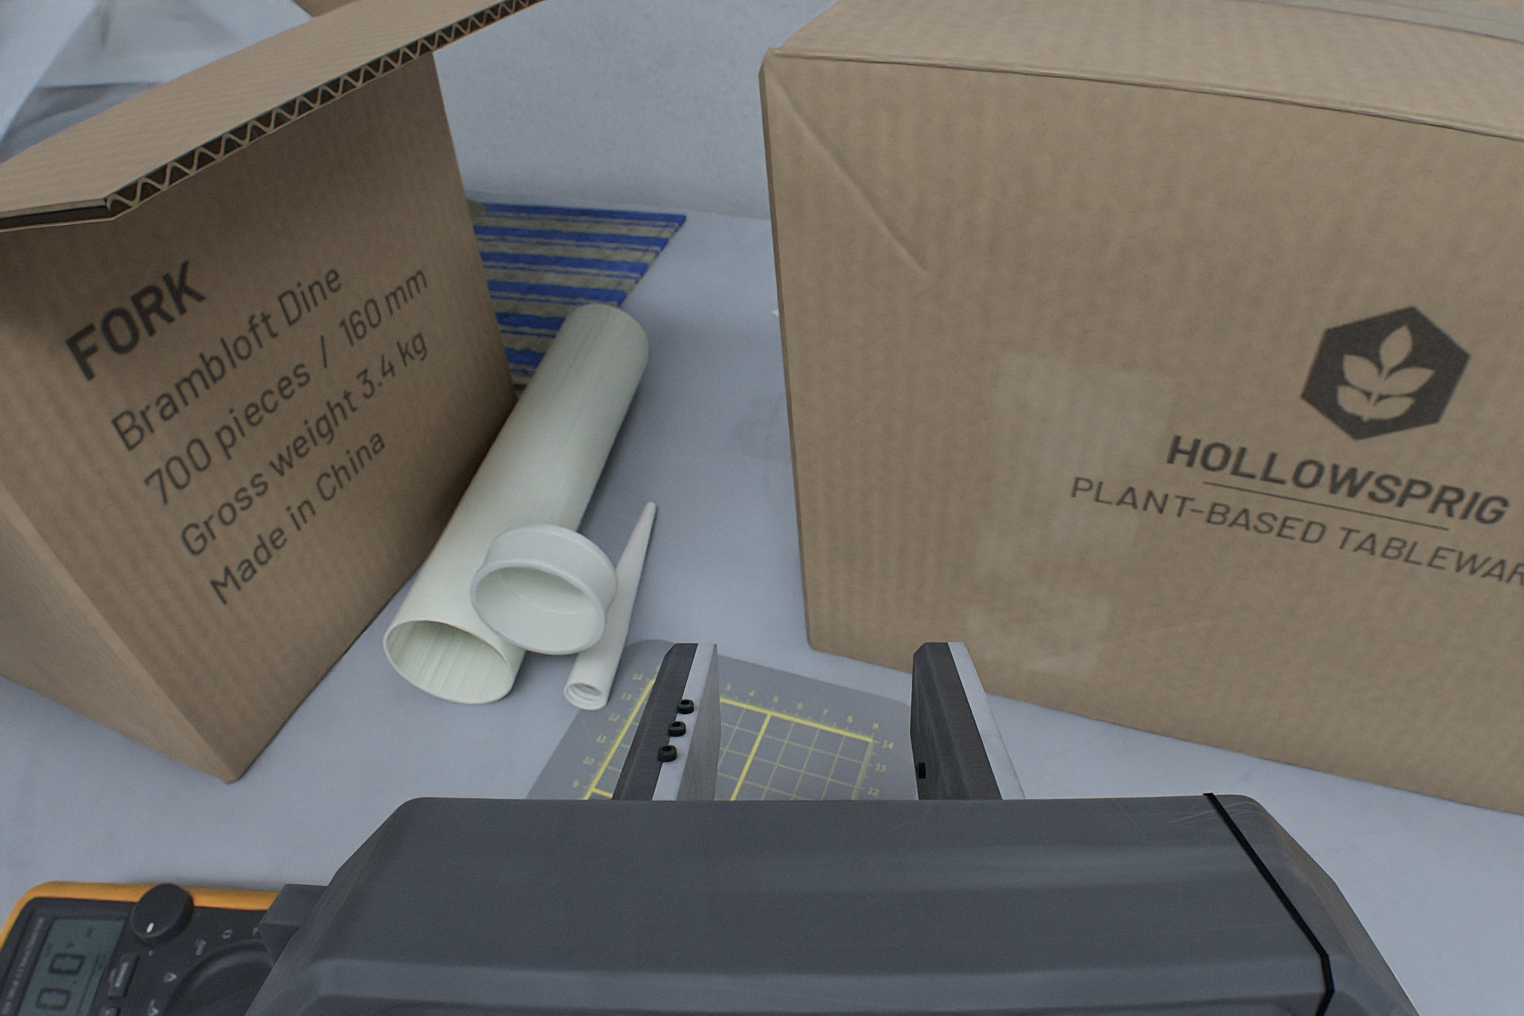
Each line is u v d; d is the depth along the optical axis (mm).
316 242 309
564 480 387
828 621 345
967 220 220
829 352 261
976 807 92
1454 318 194
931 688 140
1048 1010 72
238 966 238
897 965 74
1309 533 247
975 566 299
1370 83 185
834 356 261
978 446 266
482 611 310
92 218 137
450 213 374
